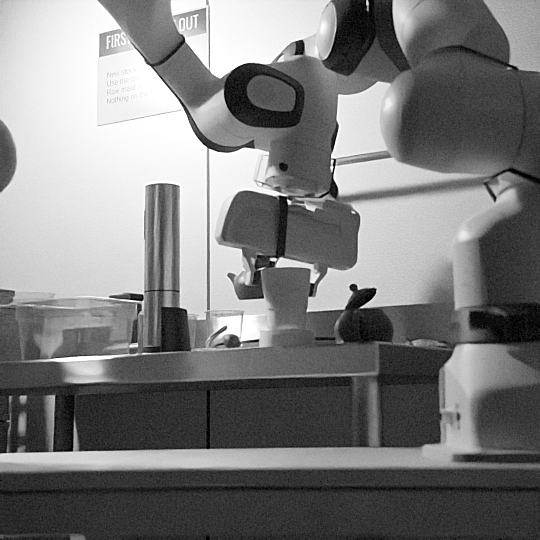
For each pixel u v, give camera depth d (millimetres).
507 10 1897
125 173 2299
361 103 2022
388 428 1894
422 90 1025
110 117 2341
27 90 2489
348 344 1264
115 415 2213
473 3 1183
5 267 2440
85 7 2433
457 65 1055
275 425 2014
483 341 992
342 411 1946
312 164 1405
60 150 2408
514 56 1877
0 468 988
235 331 2054
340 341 1387
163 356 1401
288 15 2140
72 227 2354
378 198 1973
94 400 2248
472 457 895
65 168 2392
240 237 1378
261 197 1388
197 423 2105
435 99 1022
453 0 1184
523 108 1039
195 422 2108
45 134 2439
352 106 2031
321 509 871
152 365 1408
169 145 2248
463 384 960
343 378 1361
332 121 1438
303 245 1410
